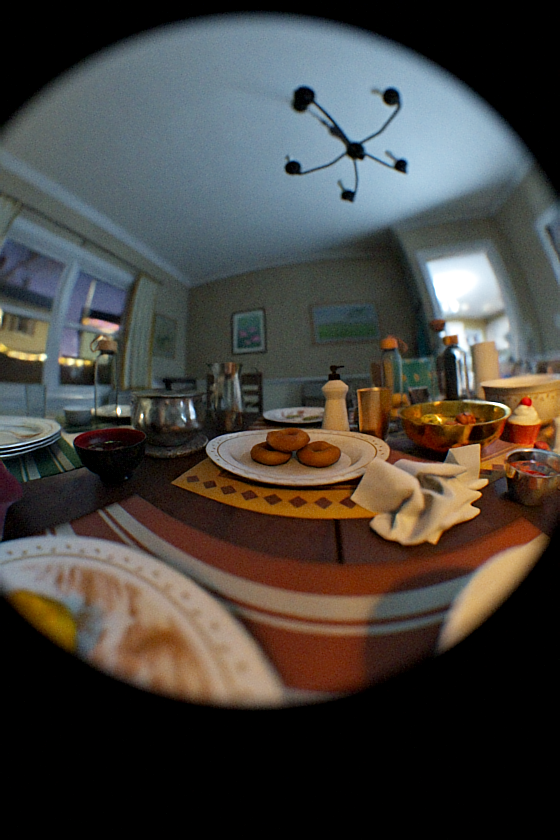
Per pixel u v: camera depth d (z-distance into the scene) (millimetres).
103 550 51
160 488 175
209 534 111
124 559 52
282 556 86
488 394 175
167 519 120
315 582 57
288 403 2172
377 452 204
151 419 274
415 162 551
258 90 313
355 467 180
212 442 306
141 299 1754
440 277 2065
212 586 56
